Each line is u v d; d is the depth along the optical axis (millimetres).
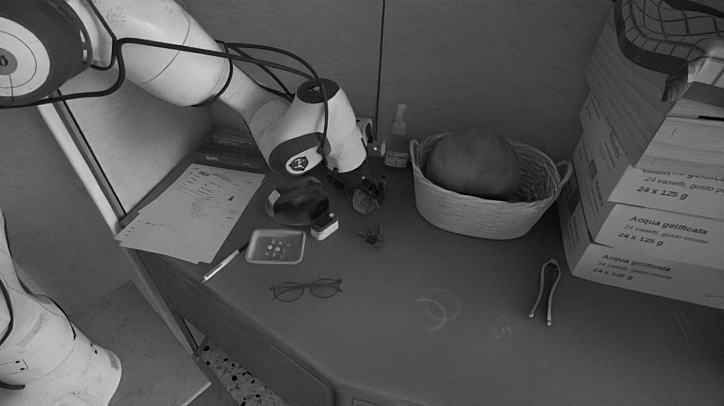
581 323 706
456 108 926
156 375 736
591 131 765
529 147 901
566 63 798
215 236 844
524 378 631
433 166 819
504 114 904
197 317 953
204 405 1227
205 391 1258
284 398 888
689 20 610
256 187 968
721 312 728
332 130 656
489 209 774
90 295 1234
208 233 846
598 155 711
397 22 834
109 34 397
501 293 750
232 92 645
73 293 1261
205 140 1121
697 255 667
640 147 525
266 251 814
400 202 938
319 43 912
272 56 967
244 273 776
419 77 901
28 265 1206
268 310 716
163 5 435
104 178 826
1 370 551
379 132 1029
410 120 981
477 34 807
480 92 886
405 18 825
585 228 748
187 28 458
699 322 712
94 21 395
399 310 720
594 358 658
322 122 638
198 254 808
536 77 832
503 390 617
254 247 820
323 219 843
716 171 514
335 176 856
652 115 508
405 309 721
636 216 650
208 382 728
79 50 379
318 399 728
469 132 804
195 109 1071
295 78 990
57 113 700
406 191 969
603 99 650
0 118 757
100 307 841
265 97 692
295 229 867
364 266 794
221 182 976
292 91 1018
